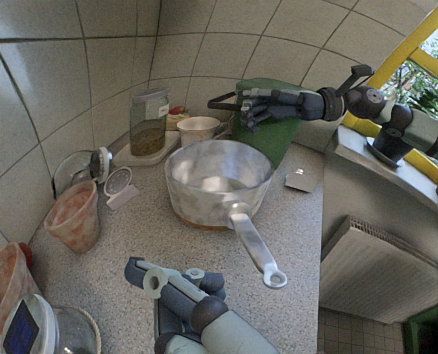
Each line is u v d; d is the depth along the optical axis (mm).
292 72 253
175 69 150
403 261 820
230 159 285
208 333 76
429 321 1564
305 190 385
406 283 974
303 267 330
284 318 289
